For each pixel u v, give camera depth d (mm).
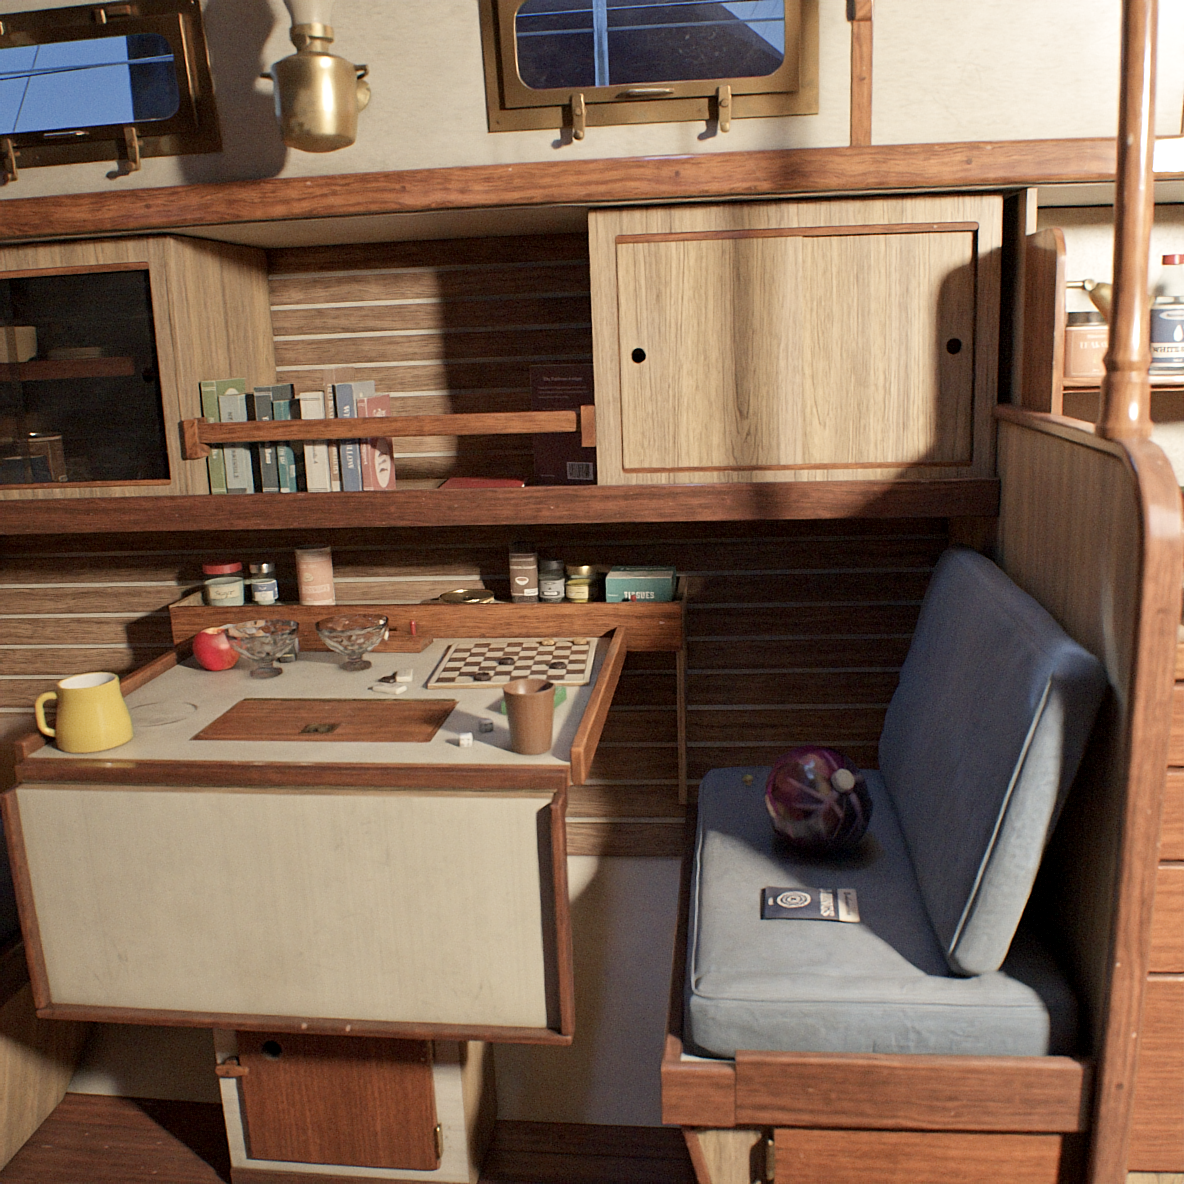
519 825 1417
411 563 2304
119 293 2317
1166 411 2010
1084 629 1349
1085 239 1964
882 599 2209
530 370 2083
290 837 1458
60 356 2090
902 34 1590
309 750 1535
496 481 2096
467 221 1926
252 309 2202
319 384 2318
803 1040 1345
